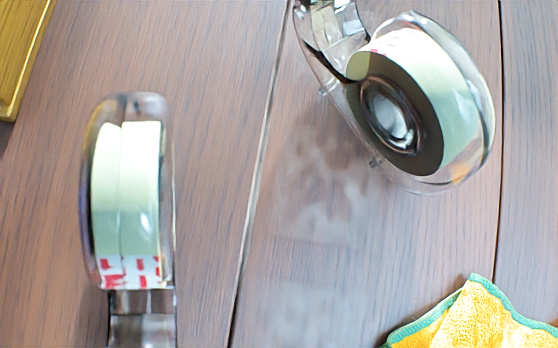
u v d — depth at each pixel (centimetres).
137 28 20.7
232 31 21.4
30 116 19.1
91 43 20.2
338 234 20.5
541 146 23.4
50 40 19.8
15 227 18.2
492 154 22.7
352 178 21.1
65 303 18.0
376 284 20.4
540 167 23.2
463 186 22.0
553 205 22.9
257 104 21.0
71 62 19.8
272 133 20.8
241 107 20.8
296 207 20.4
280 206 20.3
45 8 19.1
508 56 24.1
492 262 21.6
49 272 18.1
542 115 23.8
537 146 23.4
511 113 23.4
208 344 18.8
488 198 22.2
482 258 21.6
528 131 23.4
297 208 20.4
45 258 18.2
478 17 24.2
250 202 20.2
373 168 21.4
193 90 20.6
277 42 21.7
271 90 21.4
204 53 21.0
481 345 19.8
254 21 21.7
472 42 23.8
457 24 23.8
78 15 20.3
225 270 19.4
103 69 20.0
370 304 20.2
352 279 20.3
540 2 25.6
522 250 22.1
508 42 24.3
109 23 20.5
